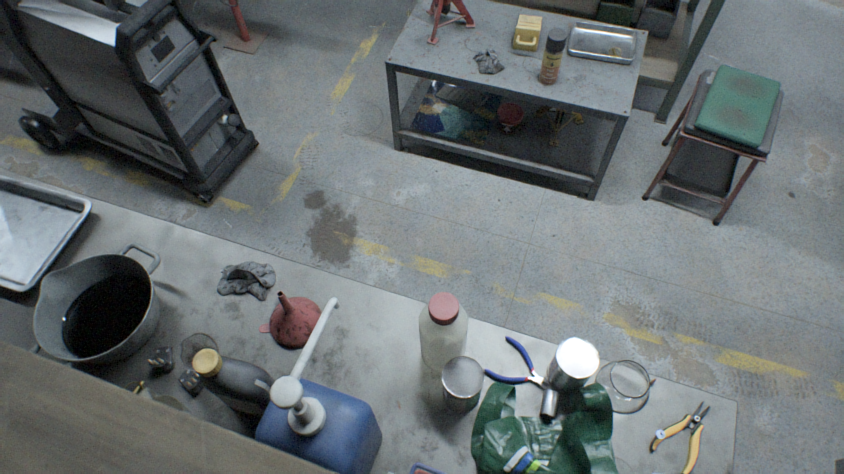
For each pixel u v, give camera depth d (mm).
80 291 1214
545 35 2156
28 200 1377
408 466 1030
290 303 1105
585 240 2275
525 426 1056
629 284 2166
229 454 402
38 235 1323
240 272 1209
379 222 2357
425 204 2396
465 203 2391
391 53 2135
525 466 969
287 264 1260
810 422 1879
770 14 2942
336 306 816
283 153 2573
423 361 1132
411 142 2579
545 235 2294
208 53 2072
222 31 3035
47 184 1405
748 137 1908
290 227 2360
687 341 2039
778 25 2895
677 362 2001
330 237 2327
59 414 422
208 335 1178
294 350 1154
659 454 1025
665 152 2494
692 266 2196
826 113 2576
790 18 2920
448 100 2506
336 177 2489
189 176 2347
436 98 2537
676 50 2486
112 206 1362
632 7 2521
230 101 2277
